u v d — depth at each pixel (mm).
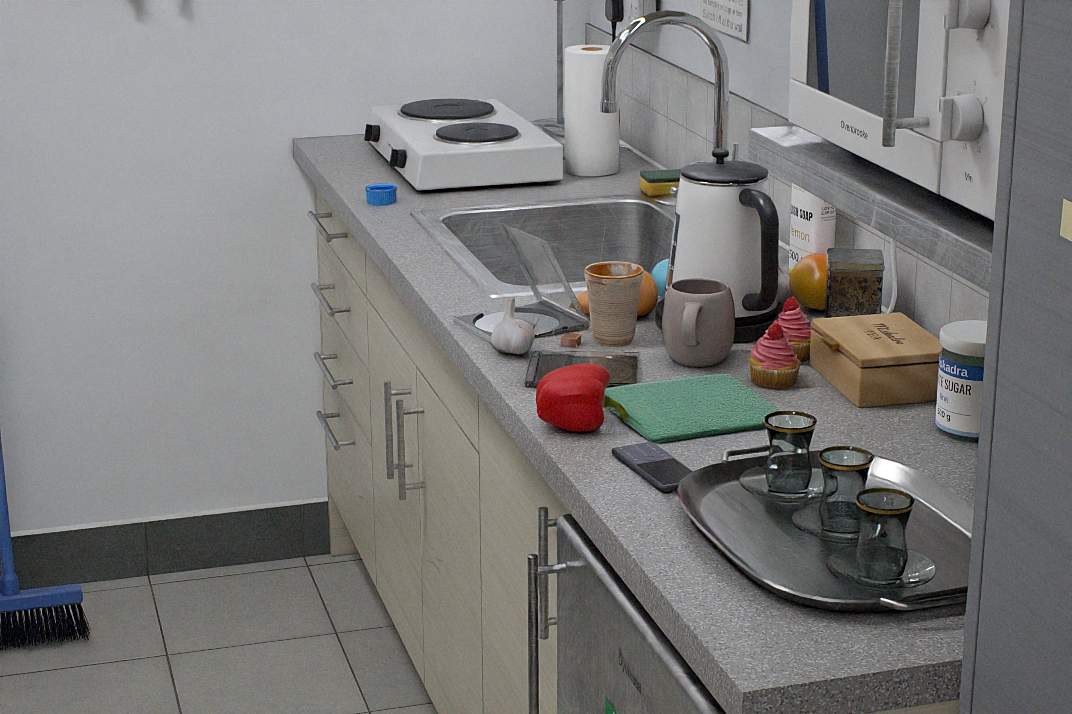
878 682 1708
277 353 3990
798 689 1686
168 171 3812
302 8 3787
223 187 3852
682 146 3467
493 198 3370
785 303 2516
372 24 3836
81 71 3706
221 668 3658
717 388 2391
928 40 1748
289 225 3914
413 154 3422
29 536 3954
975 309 2474
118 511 3998
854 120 1914
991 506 1562
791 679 1692
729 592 1860
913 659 1726
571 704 2216
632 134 3731
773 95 3075
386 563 3508
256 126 3833
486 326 2652
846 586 1864
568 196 3382
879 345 2379
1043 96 1426
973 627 1611
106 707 3515
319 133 3873
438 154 3379
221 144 3825
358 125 3891
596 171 3520
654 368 2495
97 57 3706
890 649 1745
